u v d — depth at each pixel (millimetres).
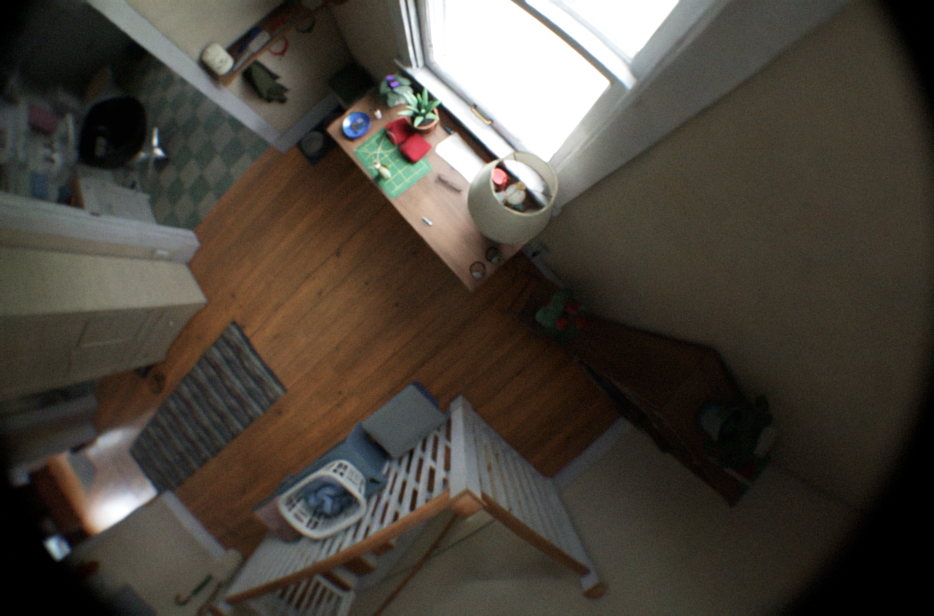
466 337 1985
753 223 423
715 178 449
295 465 1898
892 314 188
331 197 2065
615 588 832
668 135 484
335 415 1938
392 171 1253
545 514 1338
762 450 578
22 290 589
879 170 157
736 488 724
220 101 1310
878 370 229
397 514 2419
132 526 1203
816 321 367
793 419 549
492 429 1921
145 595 774
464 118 1171
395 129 1232
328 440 1921
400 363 1971
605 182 780
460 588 1379
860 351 270
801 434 529
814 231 302
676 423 759
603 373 1213
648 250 821
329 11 1375
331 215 2055
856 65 126
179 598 996
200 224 2051
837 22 118
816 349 389
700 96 353
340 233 2044
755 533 585
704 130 404
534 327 1595
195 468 1865
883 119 124
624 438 1745
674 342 982
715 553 653
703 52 296
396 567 1922
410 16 882
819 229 291
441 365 1969
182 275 1898
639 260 906
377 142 1265
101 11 479
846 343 303
